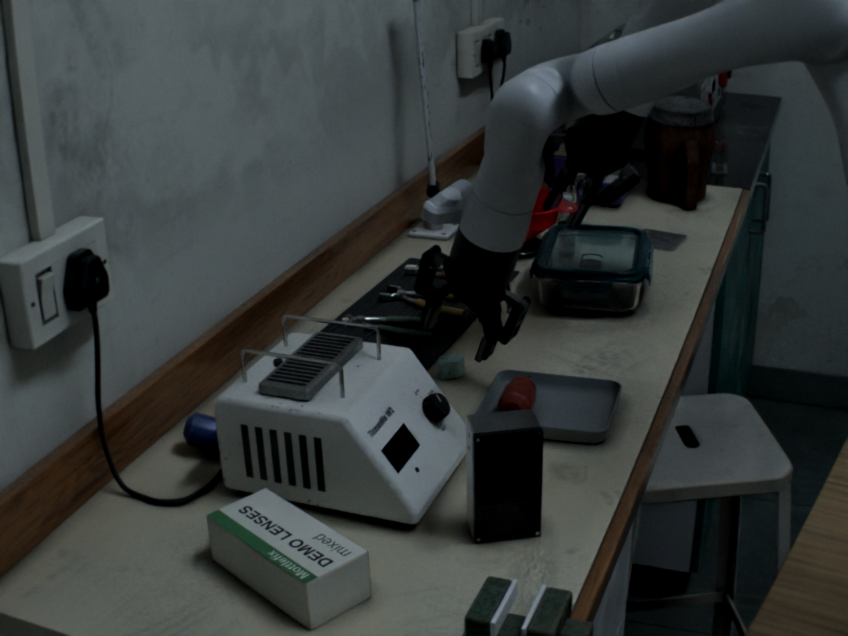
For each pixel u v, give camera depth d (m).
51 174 1.053
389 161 1.849
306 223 1.594
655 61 1.044
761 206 2.773
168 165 1.246
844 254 2.957
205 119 1.306
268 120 1.450
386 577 1.019
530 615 0.853
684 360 1.417
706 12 1.002
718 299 2.054
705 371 2.117
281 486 1.118
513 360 1.431
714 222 1.911
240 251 1.428
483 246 1.243
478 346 1.472
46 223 1.036
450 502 1.133
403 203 1.877
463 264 1.267
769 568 2.450
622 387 1.354
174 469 1.202
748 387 3.203
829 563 1.274
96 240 1.087
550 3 2.660
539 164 1.197
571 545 1.057
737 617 1.964
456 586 1.004
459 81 2.119
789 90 2.839
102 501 1.143
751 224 2.500
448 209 1.254
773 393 3.181
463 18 2.097
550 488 1.152
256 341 1.456
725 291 2.046
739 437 1.695
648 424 1.268
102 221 1.092
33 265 0.999
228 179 1.375
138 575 1.024
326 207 1.649
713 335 2.085
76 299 1.048
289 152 1.517
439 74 2.015
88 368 1.152
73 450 1.110
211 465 1.209
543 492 1.145
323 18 1.555
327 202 1.650
